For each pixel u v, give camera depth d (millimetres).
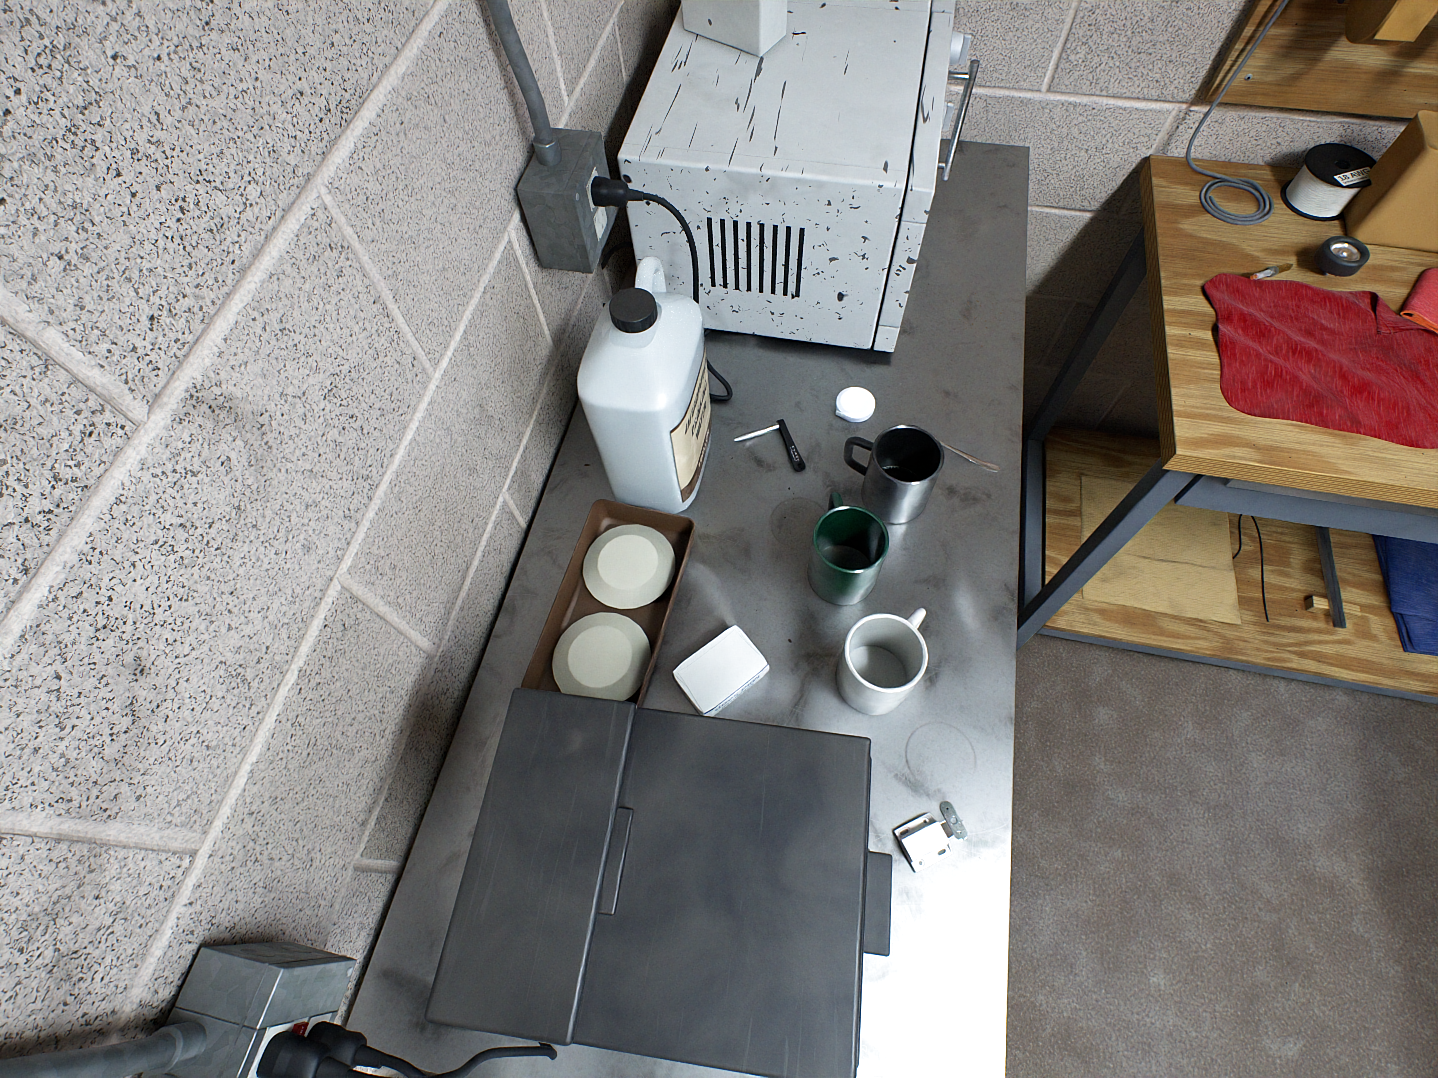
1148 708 1661
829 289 921
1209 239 1094
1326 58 1007
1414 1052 1352
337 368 534
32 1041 388
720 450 951
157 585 417
